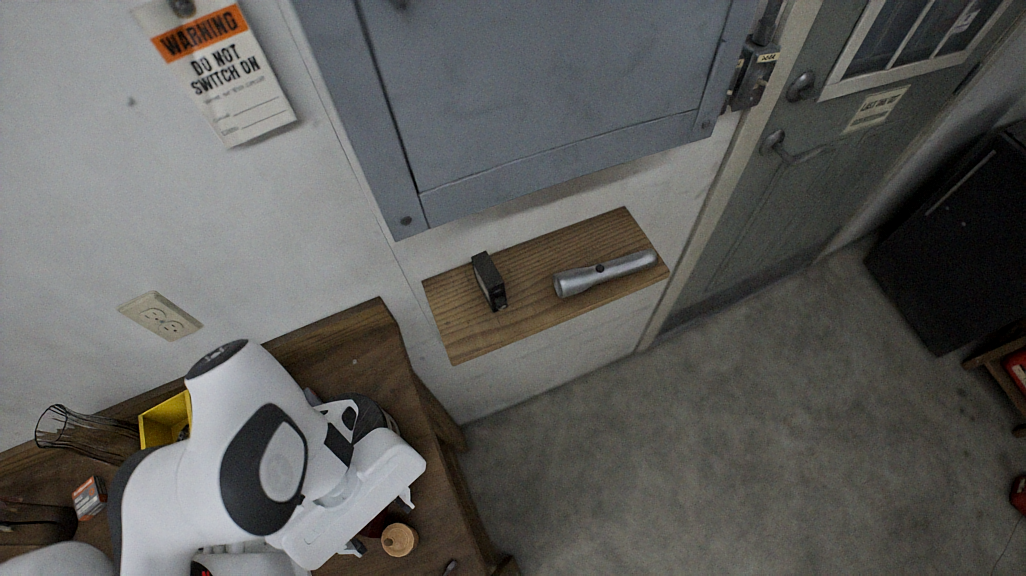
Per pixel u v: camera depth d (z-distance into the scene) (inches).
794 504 51.43
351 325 27.09
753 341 63.78
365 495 18.22
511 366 47.85
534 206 26.21
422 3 9.13
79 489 22.63
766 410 58.34
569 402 61.18
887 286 63.86
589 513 53.50
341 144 17.18
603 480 55.54
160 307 19.18
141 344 20.92
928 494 49.53
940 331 56.05
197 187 15.40
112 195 13.70
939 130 44.30
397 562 21.63
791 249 57.57
